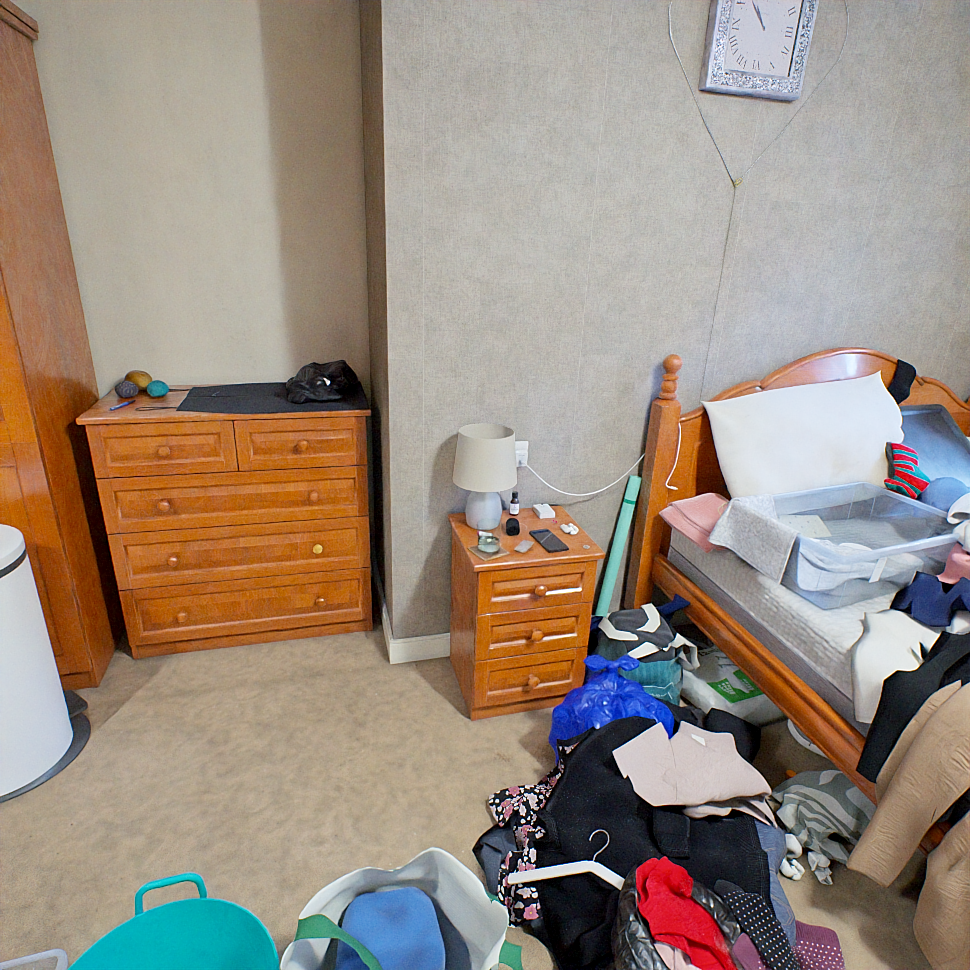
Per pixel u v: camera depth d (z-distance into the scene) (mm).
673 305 2113
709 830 1578
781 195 2073
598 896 1388
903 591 1702
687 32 1814
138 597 2184
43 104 1979
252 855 1587
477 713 2057
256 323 2398
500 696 2027
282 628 2376
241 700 2107
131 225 2178
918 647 1476
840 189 2122
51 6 1920
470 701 2051
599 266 1996
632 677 1955
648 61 1814
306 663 2302
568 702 1792
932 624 1591
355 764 1872
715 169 1982
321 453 2177
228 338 2390
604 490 2308
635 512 2382
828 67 1960
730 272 2125
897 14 1957
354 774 1837
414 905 1252
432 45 1658
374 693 2166
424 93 1693
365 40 2004
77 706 1941
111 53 1997
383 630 2513
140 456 2021
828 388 2208
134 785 1770
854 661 1497
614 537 2355
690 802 1523
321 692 2160
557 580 1924
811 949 1417
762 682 1799
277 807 1722
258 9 2055
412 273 1853
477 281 1912
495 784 1824
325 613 2404
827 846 1621
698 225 2034
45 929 1401
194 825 1659
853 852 1388
